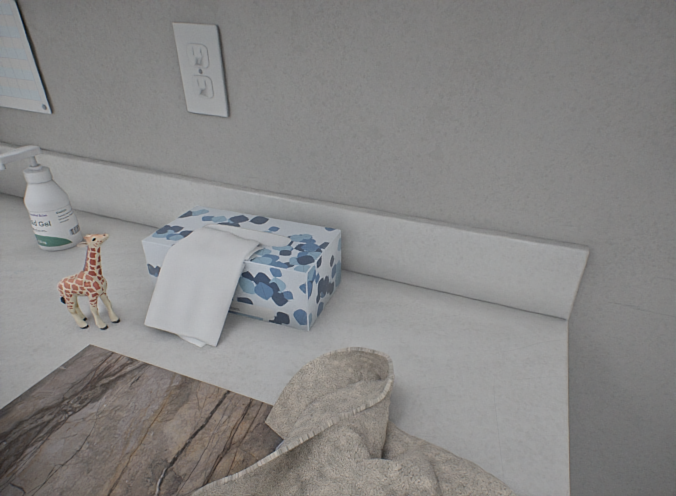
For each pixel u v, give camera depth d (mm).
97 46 715
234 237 593
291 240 602
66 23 718
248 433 443
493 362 531
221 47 635
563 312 594
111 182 810
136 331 577
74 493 395
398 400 481
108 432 446
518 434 447
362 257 676
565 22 475
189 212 675
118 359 531
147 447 431
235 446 431
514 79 515
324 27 569
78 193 857
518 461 422
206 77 655
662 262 542
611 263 564
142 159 785
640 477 687
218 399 479
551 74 499
